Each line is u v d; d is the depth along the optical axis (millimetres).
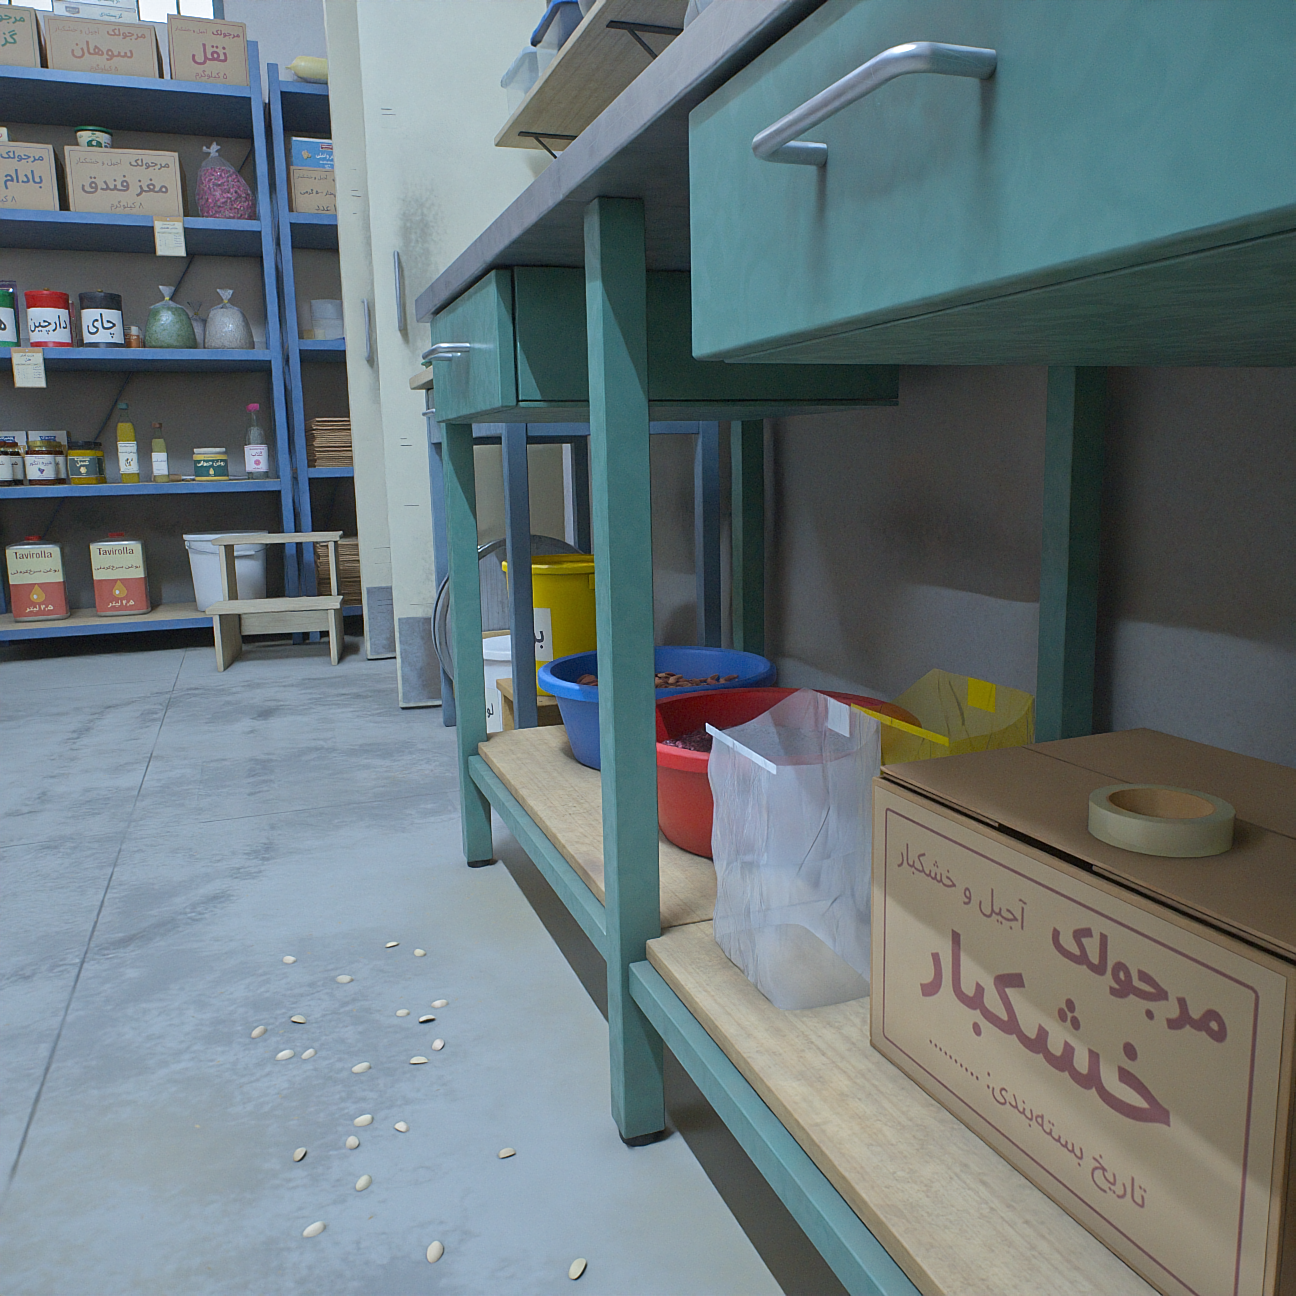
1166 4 313
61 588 3763
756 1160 724
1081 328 526
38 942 1461
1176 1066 525
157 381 4058
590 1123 1033
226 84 3552
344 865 1717
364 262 3332
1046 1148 616
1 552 3965
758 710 1378
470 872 1675
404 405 2680
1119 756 761
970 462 1303
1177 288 401
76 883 1668
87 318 3615
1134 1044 548
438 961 1378
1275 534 922
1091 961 571
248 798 2078
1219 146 300
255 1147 1008
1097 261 349
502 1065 1136
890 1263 598
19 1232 903
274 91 3636
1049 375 1066
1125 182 332
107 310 3623
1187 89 308
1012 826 629
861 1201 627
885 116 449
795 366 1267
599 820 1289
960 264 410
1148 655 1064
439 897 1581
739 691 1380
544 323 1161
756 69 552
